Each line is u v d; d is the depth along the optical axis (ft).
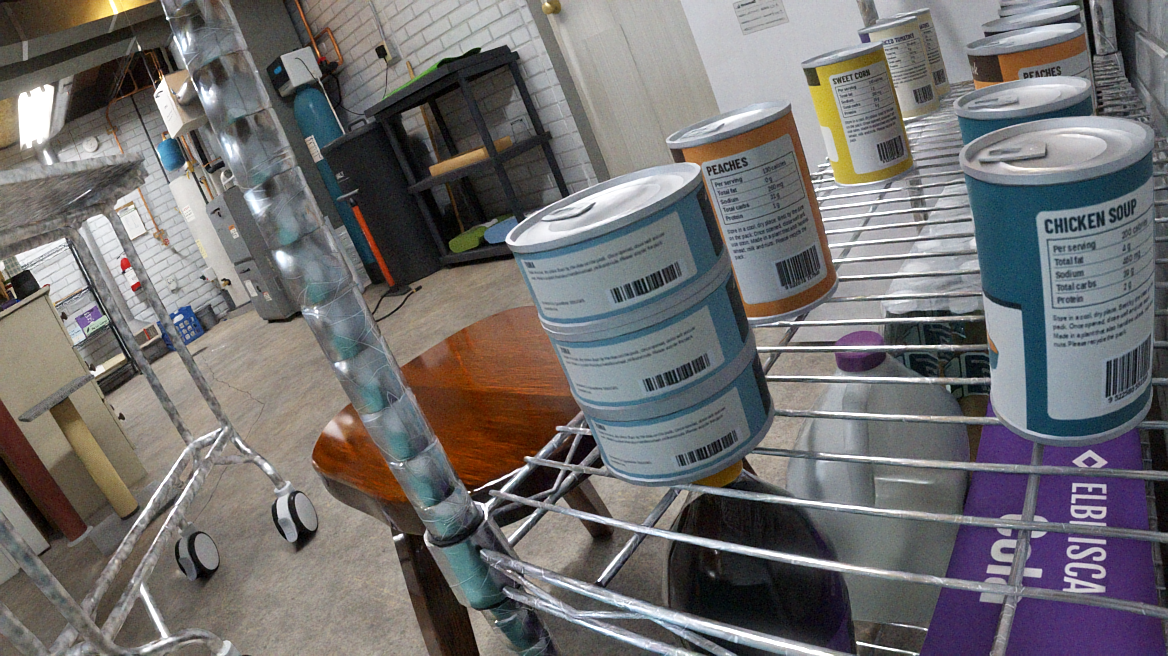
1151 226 0.504
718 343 0.816
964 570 1.242
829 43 3.108
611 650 2.616
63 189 3.318
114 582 4.834
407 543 1.909
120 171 3.903
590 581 3.070
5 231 2.735
